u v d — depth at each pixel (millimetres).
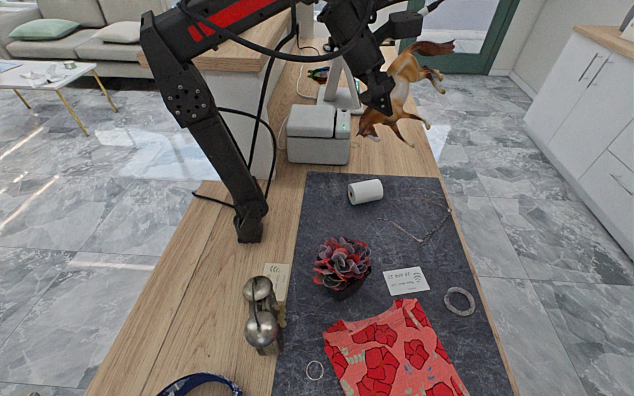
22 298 1312
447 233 679
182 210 1716
